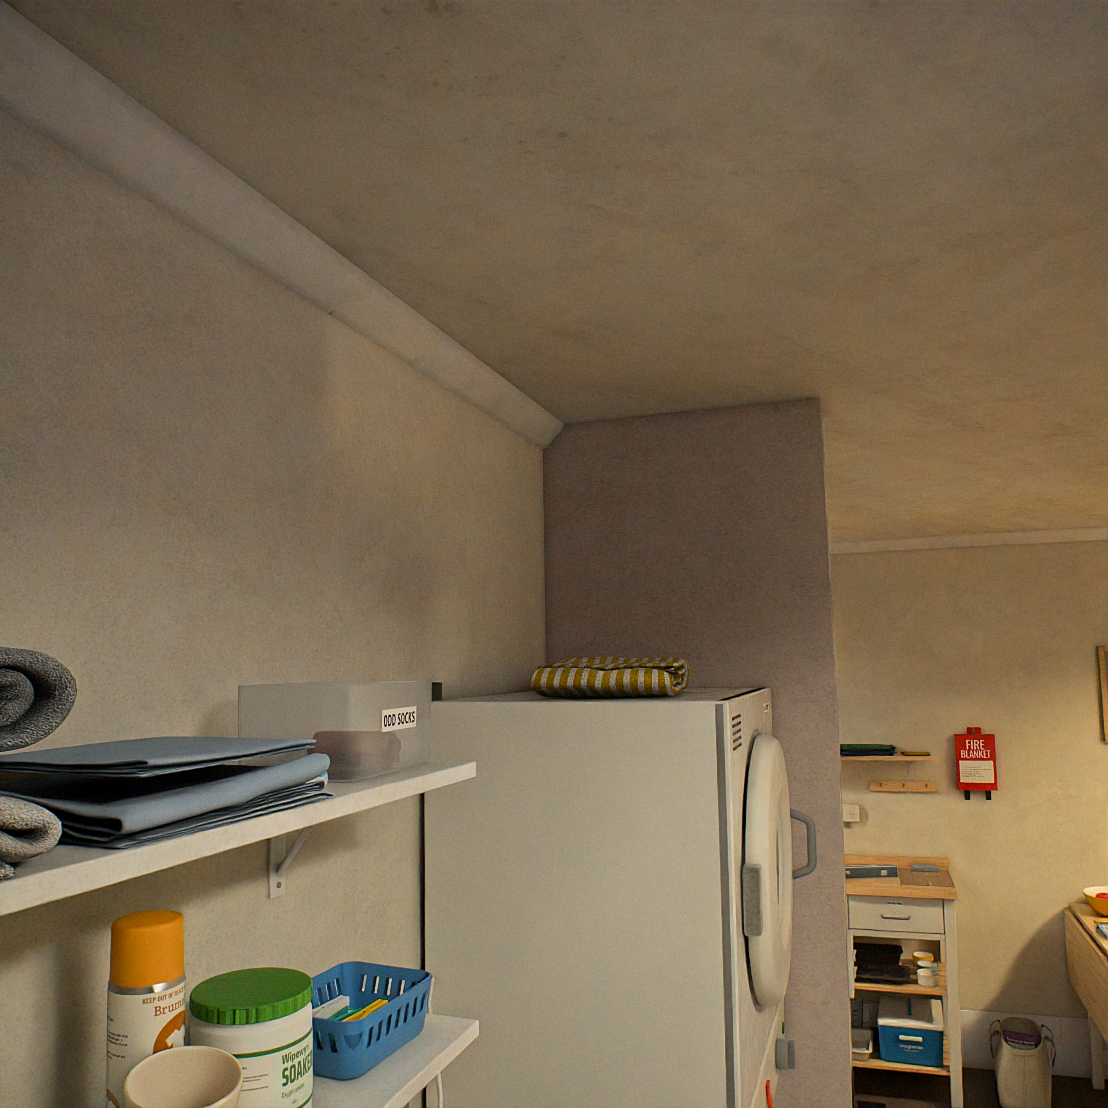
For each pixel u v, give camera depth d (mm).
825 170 1003
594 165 989
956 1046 3531
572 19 757
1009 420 2096
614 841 1313
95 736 835
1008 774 3964
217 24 750
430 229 1131
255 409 1093
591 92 859
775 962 1348
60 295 822
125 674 875
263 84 834
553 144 947
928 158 978
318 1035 913
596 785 1331
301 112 880
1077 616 3943
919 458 2494
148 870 592
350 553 1281
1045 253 1214
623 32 774
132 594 890
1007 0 732
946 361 1668
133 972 720
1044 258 1230
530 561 1975
